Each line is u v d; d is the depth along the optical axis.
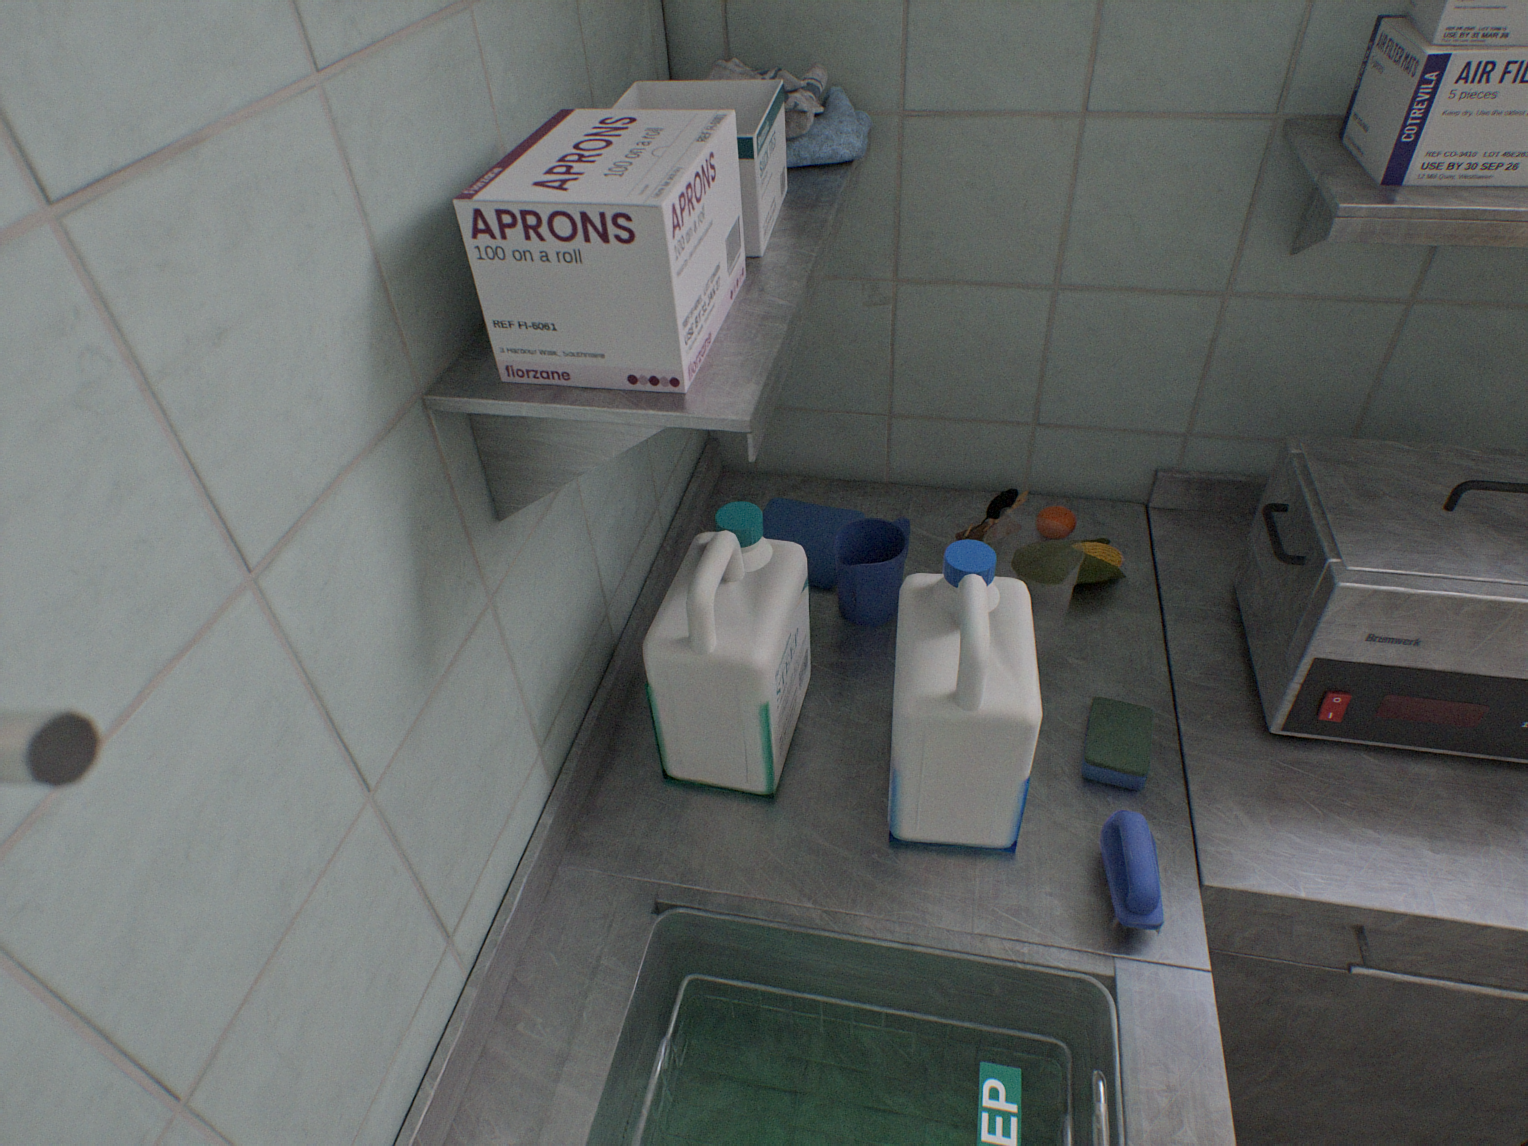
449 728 0.762
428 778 0.737
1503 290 1.099
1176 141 1.066
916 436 1.387
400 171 0.627
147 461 0.454
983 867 0.953
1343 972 1.042
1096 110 1.062
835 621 1.226
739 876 0.959
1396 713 0.983
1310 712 1.006
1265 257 1.128
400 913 0.716
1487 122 0.827
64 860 0.431
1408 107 0.830
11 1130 0.417
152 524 0.460
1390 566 0.906
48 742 0.191
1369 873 0.927
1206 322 1.192
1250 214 1.102
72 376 0.412
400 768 0.697
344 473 0.603
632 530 1.151
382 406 0.632
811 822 1.002
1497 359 1.151
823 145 0.970
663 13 1.089
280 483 0.544
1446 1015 1.056
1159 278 1.168
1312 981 1.065
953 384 1.319
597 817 1.020
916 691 0.847
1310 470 1.026
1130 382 1.265
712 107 0.899
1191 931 0.892
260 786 0.552
